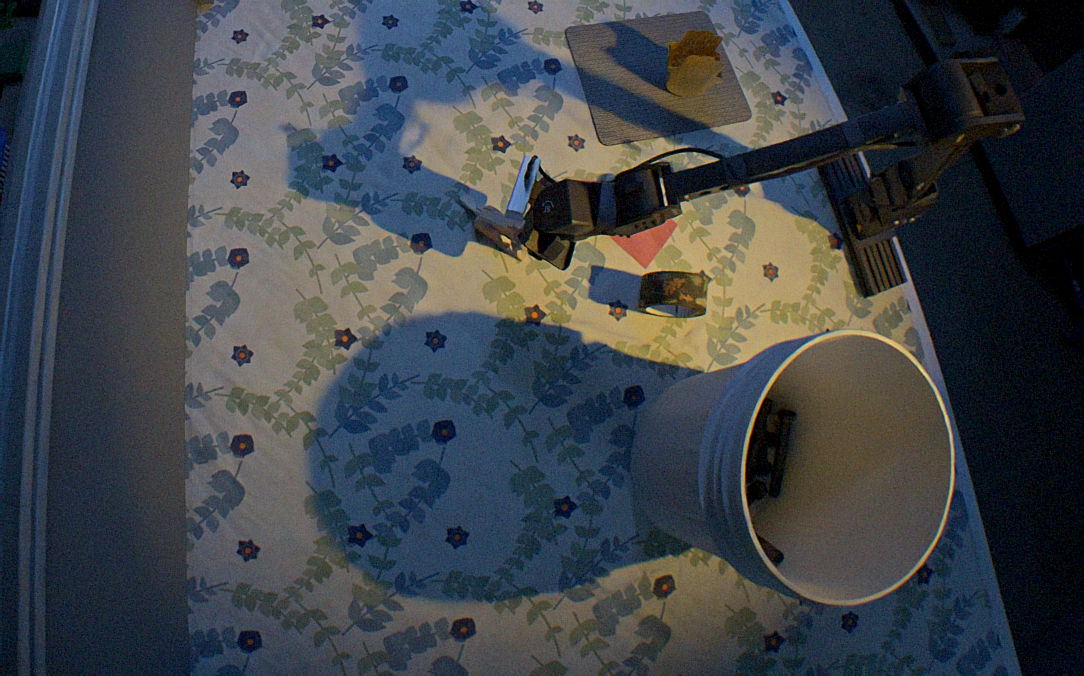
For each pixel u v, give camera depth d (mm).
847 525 451
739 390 521
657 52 1120
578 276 898
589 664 538
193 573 680
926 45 1700
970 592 435
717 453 486
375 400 823
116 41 787
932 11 1697
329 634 615
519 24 1199
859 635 458
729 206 923
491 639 586
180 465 763
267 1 1294
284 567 681
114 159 728
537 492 709
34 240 445
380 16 1244
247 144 1104
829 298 790
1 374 382
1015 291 1172
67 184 504
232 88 1177
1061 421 899
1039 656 561
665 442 627
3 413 371
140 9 905
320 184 1046
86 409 528
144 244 790
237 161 1086
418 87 1140
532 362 828
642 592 589
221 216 1026
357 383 842
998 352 1088
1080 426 867
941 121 464
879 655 430
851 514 460
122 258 703
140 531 575
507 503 706
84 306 575
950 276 1270
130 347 676
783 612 516
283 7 1280
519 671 550
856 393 536
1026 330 1092
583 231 718
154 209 856
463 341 862
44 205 462
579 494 697
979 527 490
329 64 1189
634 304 856
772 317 796
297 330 900
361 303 917
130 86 823
